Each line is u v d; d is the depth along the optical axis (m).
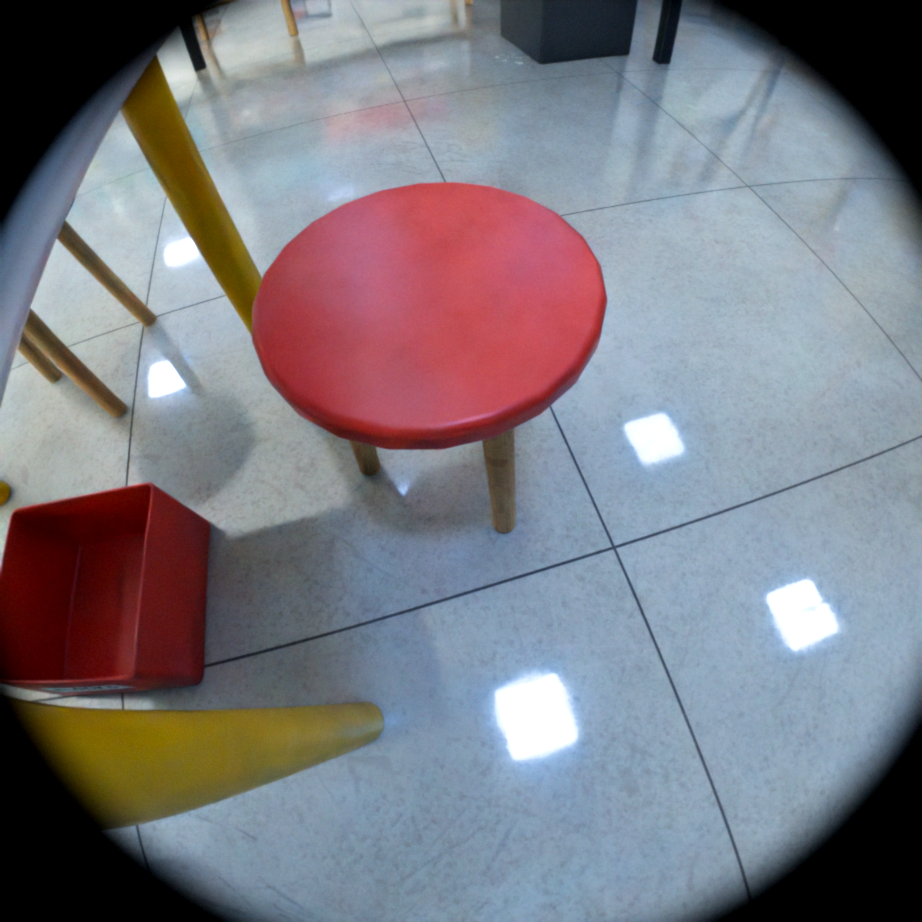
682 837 0.390
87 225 0.913
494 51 1.217
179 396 0.661
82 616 0.507
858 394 0.614
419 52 1.237
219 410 0.645
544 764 0.430
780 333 0.671
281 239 0.822
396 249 0.351
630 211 0.818
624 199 0.837
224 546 0.549
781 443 0.583
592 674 0.468
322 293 0.332
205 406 0.650
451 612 0.503
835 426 0.591
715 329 0.677
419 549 0.538
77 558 0.540
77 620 0.505
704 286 0.721
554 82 1.097
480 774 0.429
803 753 0.415
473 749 0.440
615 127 0.972
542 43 1.105
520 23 1.151
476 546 0.537
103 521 0.510
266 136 1.028
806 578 0.500
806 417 0.600
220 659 0.487
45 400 0.676
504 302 0.319
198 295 0.764
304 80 1.185
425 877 0.386
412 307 0.321
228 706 0.464
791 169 0.892
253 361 0.685
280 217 0.856
